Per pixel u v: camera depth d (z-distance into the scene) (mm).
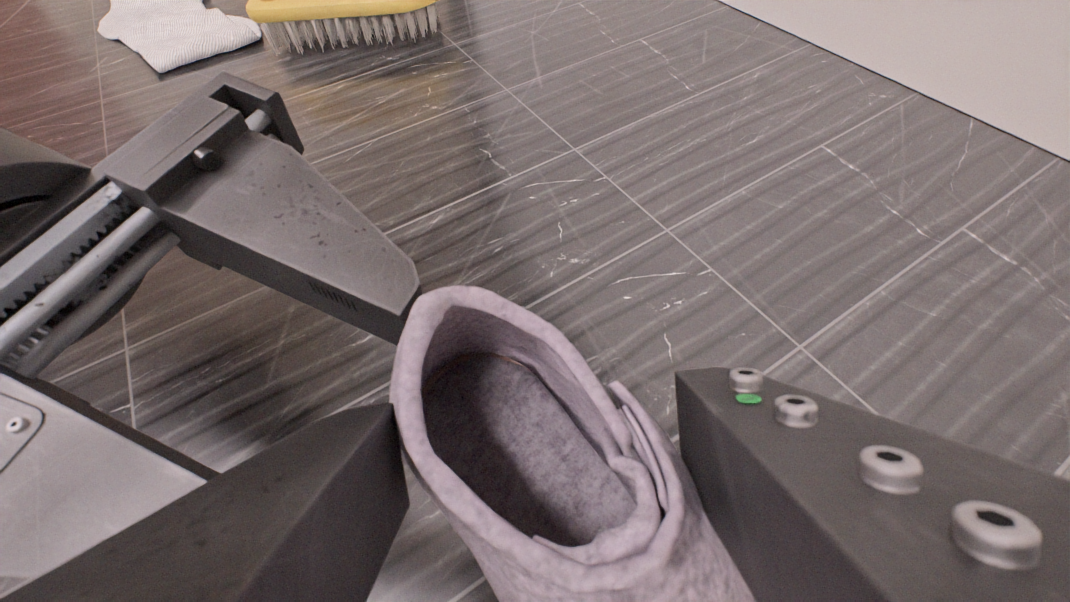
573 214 262
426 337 95
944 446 62
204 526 63
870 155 282
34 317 108
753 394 85
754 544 68
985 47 280
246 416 197
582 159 291
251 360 213
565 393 130
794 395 83
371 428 89
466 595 156
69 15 454
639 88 337
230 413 198
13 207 110
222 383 207
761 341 209
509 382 140
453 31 402
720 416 77
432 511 172
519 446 131
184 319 228
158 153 120
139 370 212
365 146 308
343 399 200
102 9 459
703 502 91
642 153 292
